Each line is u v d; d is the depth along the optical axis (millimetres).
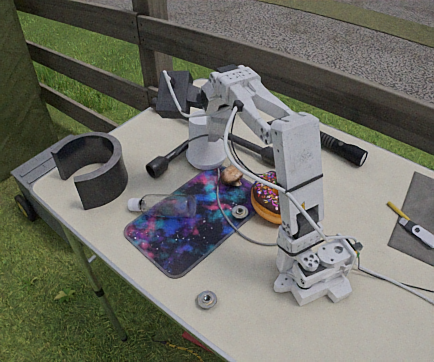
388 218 616
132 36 1251
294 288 506
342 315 489
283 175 412
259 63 968
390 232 593
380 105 804
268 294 520
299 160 408
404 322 473
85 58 2838
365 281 527
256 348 461
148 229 611
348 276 536
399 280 524
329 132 805
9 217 1603
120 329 1122
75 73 1683
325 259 472
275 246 583
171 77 518
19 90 1652
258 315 496
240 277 543
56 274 1378
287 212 432
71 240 796
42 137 1872
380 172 704
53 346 1159
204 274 549
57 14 1499
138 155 761
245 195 664
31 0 1585
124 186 686
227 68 506
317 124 403
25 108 1719
